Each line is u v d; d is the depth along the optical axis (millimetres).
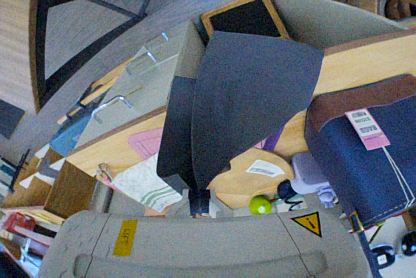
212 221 107
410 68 157
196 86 186
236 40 205
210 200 141
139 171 319
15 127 1416
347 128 165
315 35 480
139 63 566
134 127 262
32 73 181
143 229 97
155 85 345
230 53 203
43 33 164
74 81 1091
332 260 67
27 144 1676
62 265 62
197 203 144
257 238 91
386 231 216
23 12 112
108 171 343
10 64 157
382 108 157
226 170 280
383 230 221
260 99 205
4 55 144
